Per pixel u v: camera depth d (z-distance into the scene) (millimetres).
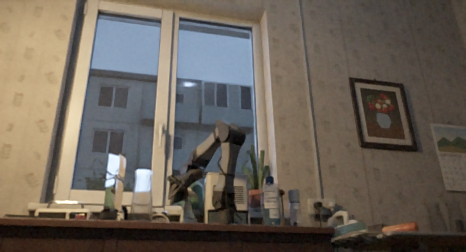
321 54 2570
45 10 2230
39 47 2129
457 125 2593
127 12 2474
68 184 1974
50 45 2149
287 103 2353
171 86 2358
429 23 2936
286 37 2560
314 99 2411
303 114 2348
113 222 1409
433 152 2457
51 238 1358
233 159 1672
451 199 2346
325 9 2745
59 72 2097
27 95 2007
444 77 2744
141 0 2529
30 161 1880
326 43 2619
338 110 2419
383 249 1959
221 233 1493
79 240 1375
